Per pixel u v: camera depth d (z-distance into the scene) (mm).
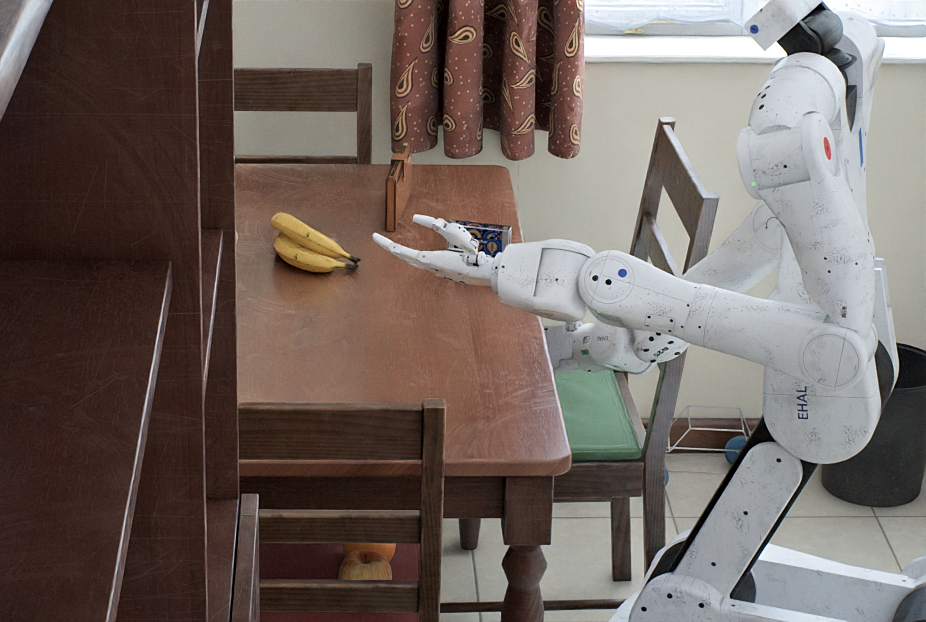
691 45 4490
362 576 3185
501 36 4360
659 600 3305
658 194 3960
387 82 4435
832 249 2836
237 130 4457
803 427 3133
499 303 3515
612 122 4485
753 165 2837
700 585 3296
